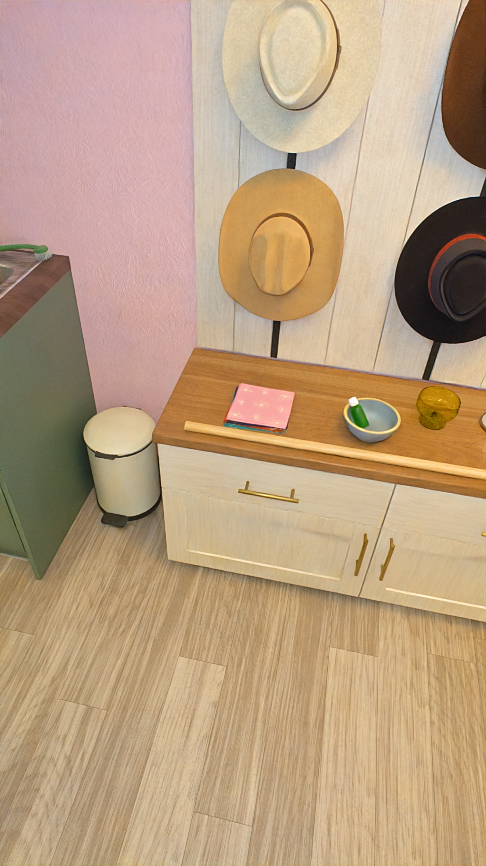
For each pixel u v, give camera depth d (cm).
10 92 141.5
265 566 177.4
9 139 149.5
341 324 163.3
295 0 106.1
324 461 141.8
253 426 149.6
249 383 165.8
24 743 148.8
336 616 180.7
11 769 144.1
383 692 162.7
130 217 157.0
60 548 196.6
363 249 147.4
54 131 145.7
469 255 131.7
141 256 164.3
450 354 162.5
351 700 160.6
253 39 119.6
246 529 168.1
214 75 127.9
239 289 156.1
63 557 193.8
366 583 172.4
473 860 133.3
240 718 155.7
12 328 145.1
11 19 130.7
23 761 145.5
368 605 184.2
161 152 143.7
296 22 107.3
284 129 127.4
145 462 192.3
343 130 124.6
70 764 145.4
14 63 136.9
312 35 107.7
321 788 143.5
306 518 158.0
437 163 130.5
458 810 141.0
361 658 170.3
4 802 138.5
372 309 158.1
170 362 188.2
